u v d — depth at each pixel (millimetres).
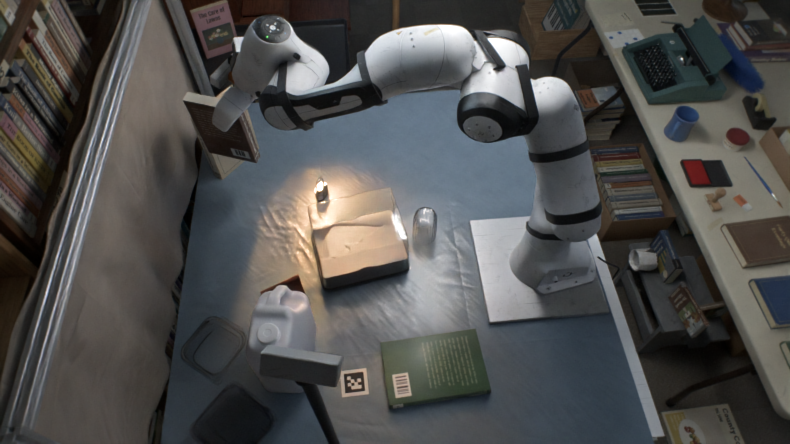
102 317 1013
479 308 1393
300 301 1208
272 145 1709
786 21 3467
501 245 1481
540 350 1329
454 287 1427
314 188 1613
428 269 1458
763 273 1603
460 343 1317
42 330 777
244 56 1060
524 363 1311
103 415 1017
